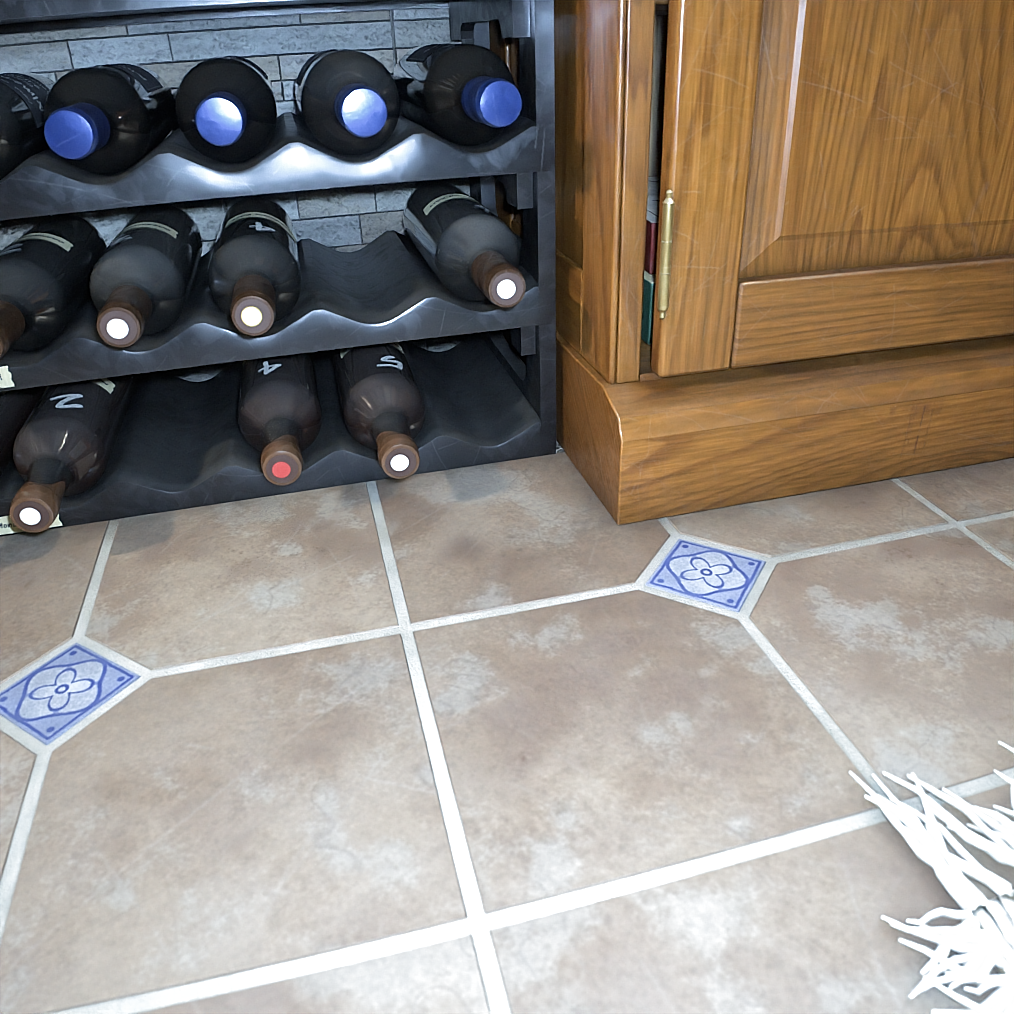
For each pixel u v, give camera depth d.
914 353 0.700
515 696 0.498
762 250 0.609
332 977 0.349
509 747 0.463
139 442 0.747
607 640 0.541
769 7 0.527
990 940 0.338
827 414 0.663
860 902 0.370
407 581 0.607
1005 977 0.325
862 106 0.569
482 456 0.761
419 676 0.518
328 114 0.583
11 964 0.354
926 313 0.666
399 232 0.939
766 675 0.506
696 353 0.630
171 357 0.646
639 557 0.624
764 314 0.628
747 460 0.665
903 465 0.711
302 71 0.665
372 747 0.466
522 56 0.637
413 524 0.677
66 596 0.602
